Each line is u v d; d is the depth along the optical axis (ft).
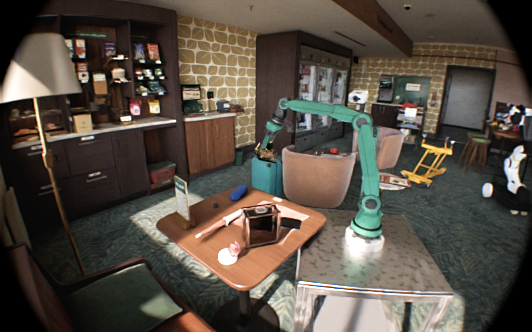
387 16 13.713
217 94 13.375
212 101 13.215
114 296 2.853
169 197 9.704
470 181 11.997
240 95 14.760
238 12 10.357
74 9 6.099
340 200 7.617
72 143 7.115
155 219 8.107
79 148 7.315
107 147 8.028
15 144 5.849
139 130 8.811
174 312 2.982
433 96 21.878
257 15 10.828
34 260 2.602
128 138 8.550
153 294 3.030
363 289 2.753
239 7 9.618
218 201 4.316
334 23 11.736
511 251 6.314
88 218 7.913
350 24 11.705
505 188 9.594
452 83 29.733
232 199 4.322
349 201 9.727
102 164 8.010
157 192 10.060
